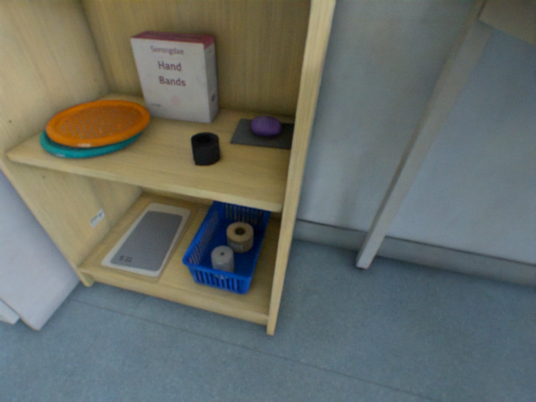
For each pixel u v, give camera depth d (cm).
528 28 30.8
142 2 57.5
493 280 85.6
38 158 49.6
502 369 66.9
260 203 43.3
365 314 76.2
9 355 66.0
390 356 68.3
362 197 79.1
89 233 75.5
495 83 54.0
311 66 27.6
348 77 59.6
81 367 64.5
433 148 65.2
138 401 60.0
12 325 71.2
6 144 50.7
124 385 62.1
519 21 32.5
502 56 51.1
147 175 46.8
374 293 81.1
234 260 76.0
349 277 84.9
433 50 53.0
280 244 46.7
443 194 72.3
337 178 77.0
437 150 65.2
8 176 53.2
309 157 74.8
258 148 54.4
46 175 59.7
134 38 52.8
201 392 61.6
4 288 59.6
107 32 63.3
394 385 63.7
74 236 70.5
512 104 55.6
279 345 69.5
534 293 82.7
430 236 82.4
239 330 71.9
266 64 59.5
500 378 65.4
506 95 54.8
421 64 54.9
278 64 58.9
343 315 75.8
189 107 60.0
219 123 61.9
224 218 85.8
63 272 74.6
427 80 56.4
